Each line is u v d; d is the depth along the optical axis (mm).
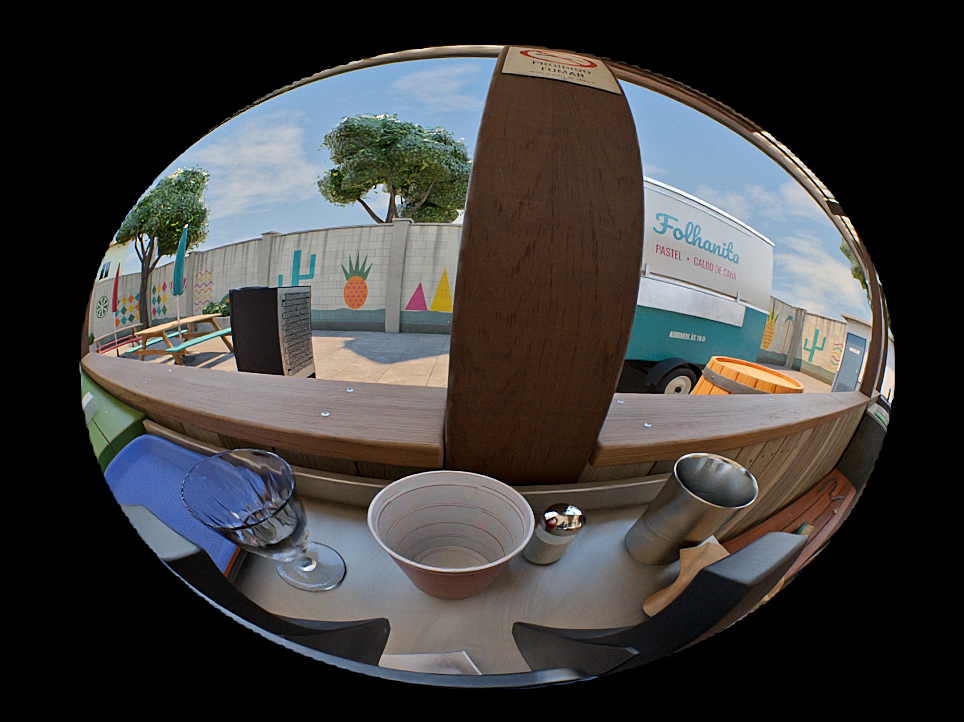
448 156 5110
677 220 1877
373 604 119
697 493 200
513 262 186
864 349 2069
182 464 182
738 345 2521
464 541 199
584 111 124
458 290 192
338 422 252
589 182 160
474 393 223
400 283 5159
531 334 207
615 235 179
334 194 5483
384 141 3961
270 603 78
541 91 111
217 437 246
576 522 163
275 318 1572
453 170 5467
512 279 190
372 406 298
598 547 202
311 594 110
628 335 212
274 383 325
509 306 198
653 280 2100
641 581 146
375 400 314
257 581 98
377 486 226
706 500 190
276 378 344
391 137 3986
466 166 5636
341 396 314
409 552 174
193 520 118
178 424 237
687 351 2455
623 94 102
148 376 254
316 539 179
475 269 186
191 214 3100
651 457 258
